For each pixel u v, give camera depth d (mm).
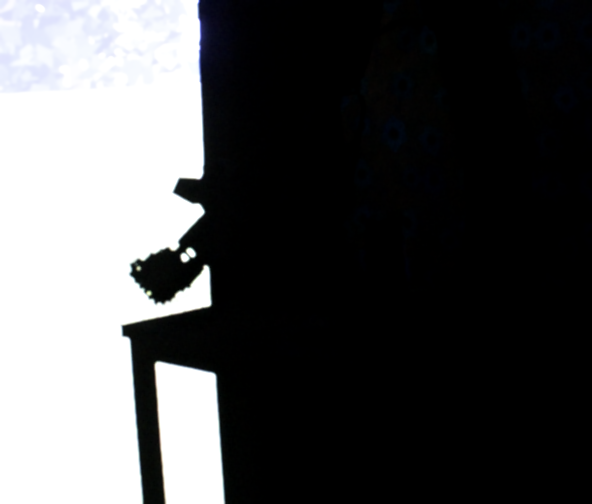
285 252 2662
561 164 2472
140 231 9270
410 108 2683
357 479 2834
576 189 2455
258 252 3230
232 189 2069
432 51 2638
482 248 2068
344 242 2822
